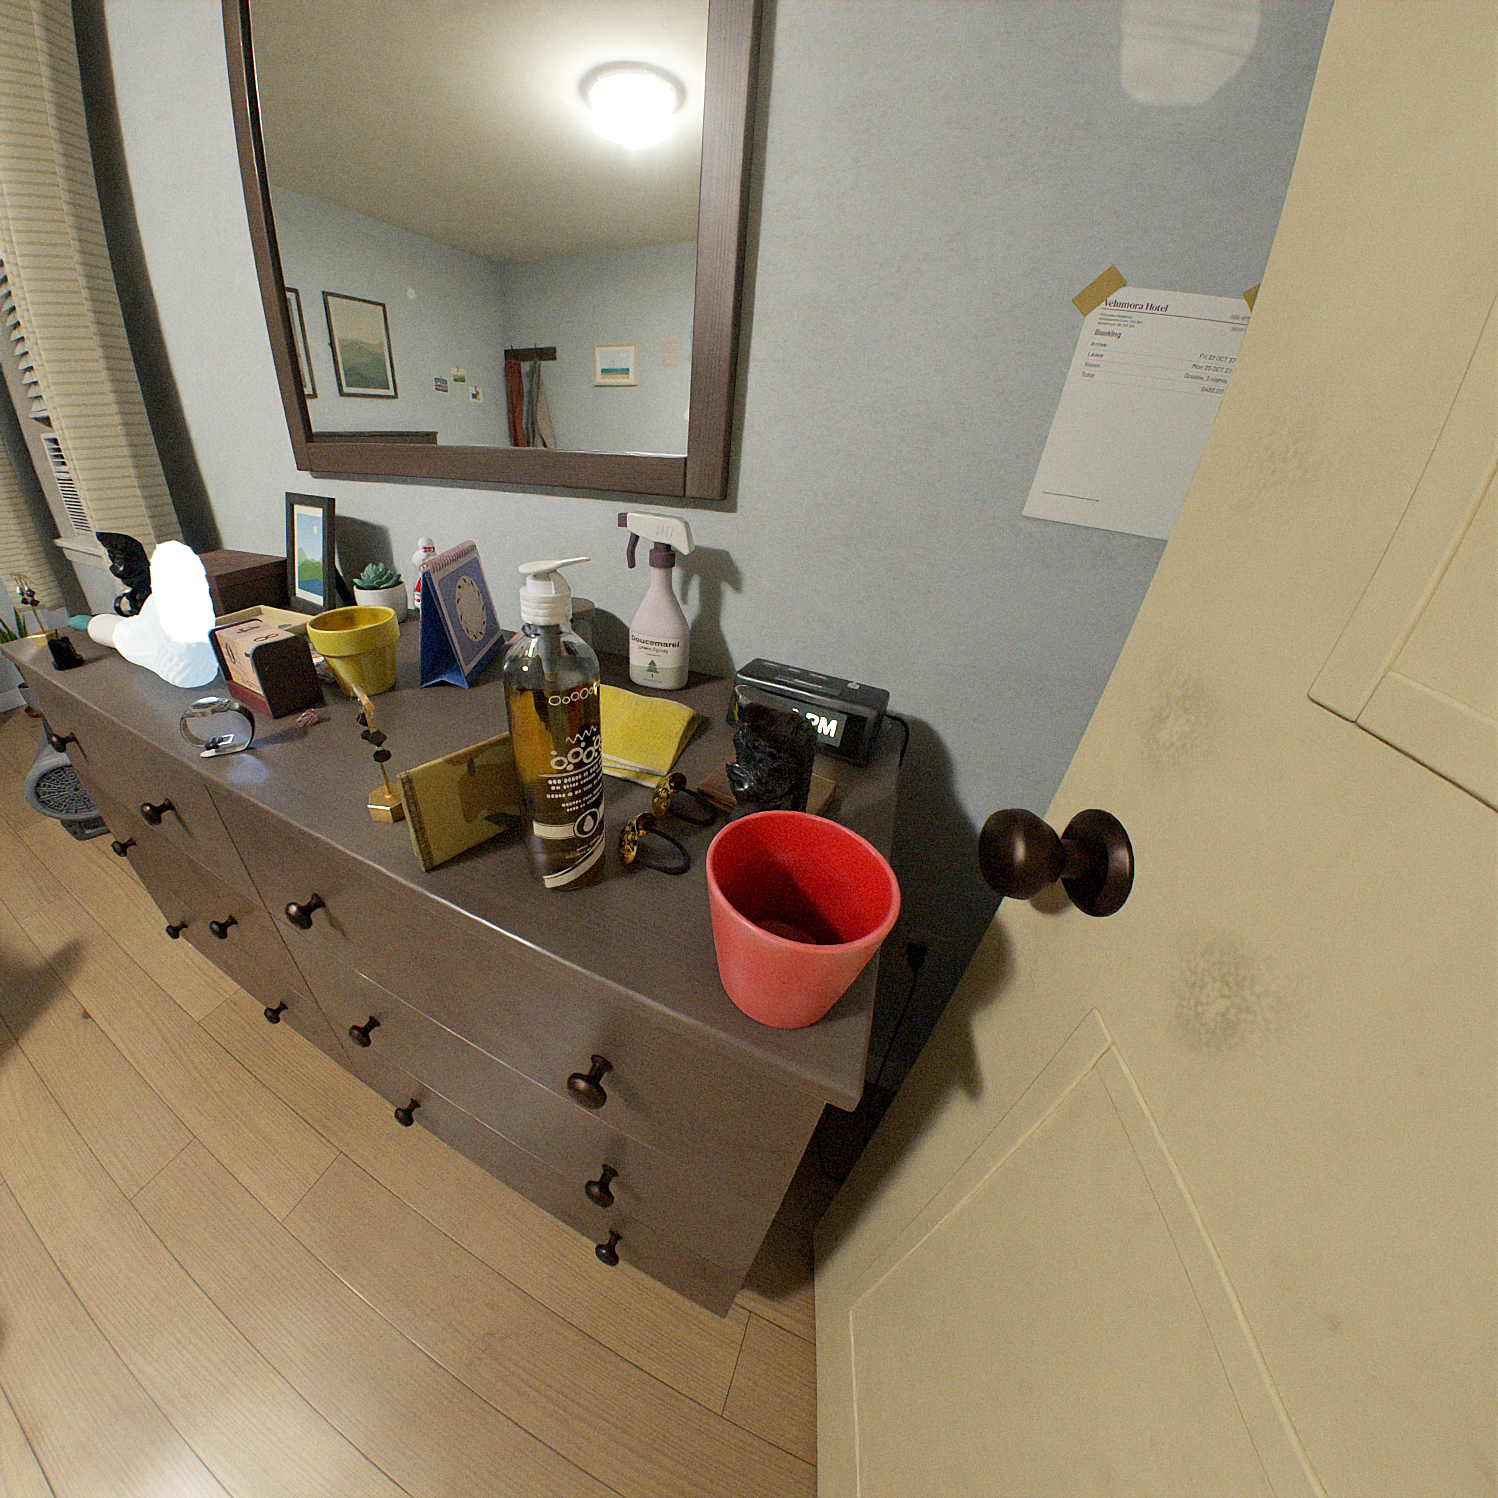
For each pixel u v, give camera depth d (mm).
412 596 961
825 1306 638
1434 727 132
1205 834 219
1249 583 209
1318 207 170
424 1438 540
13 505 1461
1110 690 296
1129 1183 223
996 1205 326
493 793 417
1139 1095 228
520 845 426
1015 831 282
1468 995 113
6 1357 508
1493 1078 103
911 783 699
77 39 746
